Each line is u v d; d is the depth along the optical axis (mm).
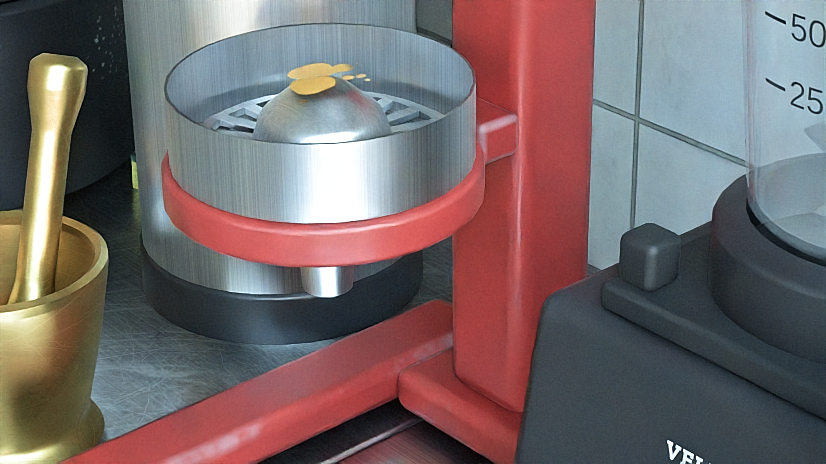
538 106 868
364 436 983
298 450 973
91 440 970
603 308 734
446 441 978
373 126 807
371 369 984
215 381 1031
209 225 784
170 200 805
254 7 975
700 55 1026
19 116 1178
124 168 1264
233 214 780
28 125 1183
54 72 945
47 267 958
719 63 1018
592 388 730
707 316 704
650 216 1094
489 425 940
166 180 810
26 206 957
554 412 747
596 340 726
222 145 768
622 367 718
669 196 1077
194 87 846
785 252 682
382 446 975
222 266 1046
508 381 931
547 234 902
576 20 865
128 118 1256
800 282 669
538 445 755
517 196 885
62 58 948
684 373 698
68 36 1179
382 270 1071
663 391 704
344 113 803
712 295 716
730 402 683
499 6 851
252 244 776
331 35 871
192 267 1056
